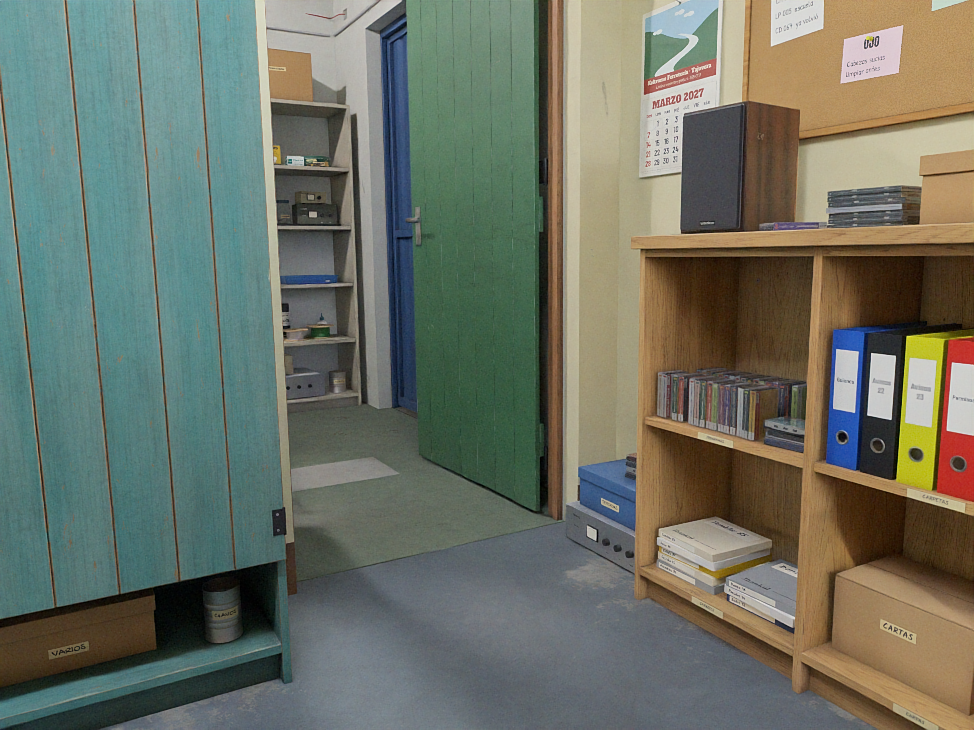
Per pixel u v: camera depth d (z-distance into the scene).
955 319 1.455
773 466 1.866
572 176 2.247
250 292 1.379
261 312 1.394
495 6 2.416
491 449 2.689
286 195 4.347
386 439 3.551
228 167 1.334
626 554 2.019
